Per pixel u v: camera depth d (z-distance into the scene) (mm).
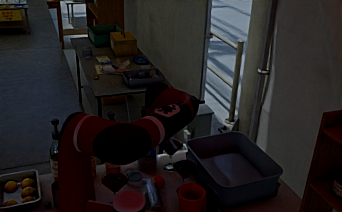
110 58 3446
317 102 1721
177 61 3319
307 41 1737
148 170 1760
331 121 1237
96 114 3524
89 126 960
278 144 2020
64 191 1051
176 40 3292
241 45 3535
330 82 1654
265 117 2081
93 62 3336
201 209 1552
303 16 1728
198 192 1545
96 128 951
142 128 972
